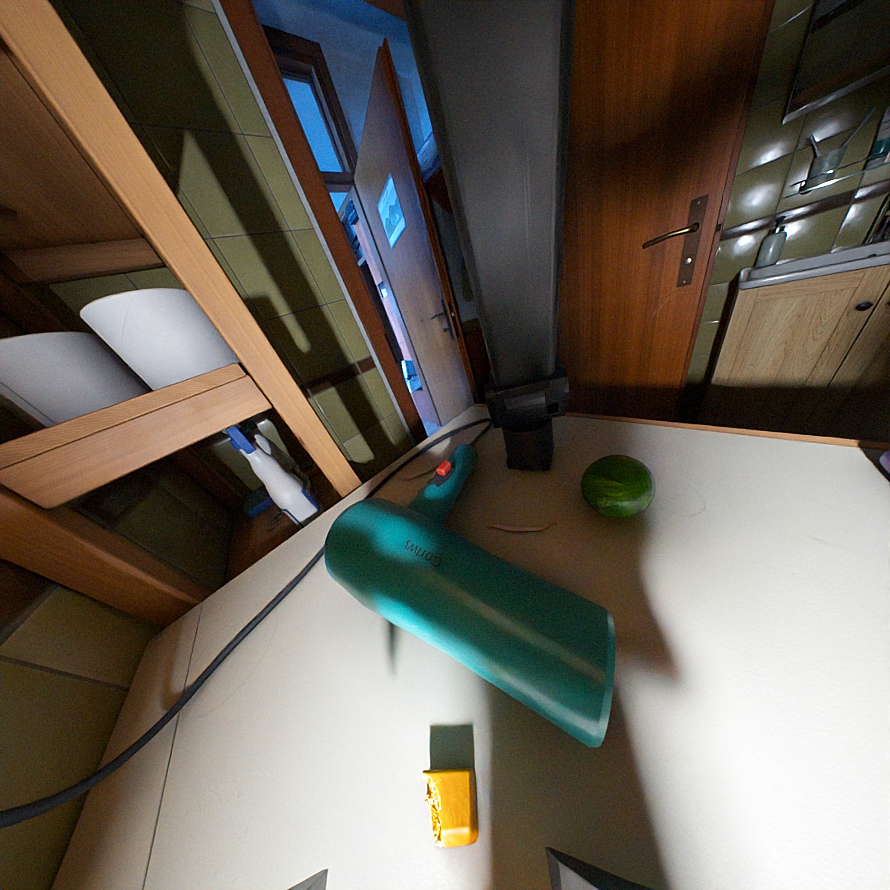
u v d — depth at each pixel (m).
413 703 0.138
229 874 0.104
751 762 0.090
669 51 0.554
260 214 0.581
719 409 1.151
